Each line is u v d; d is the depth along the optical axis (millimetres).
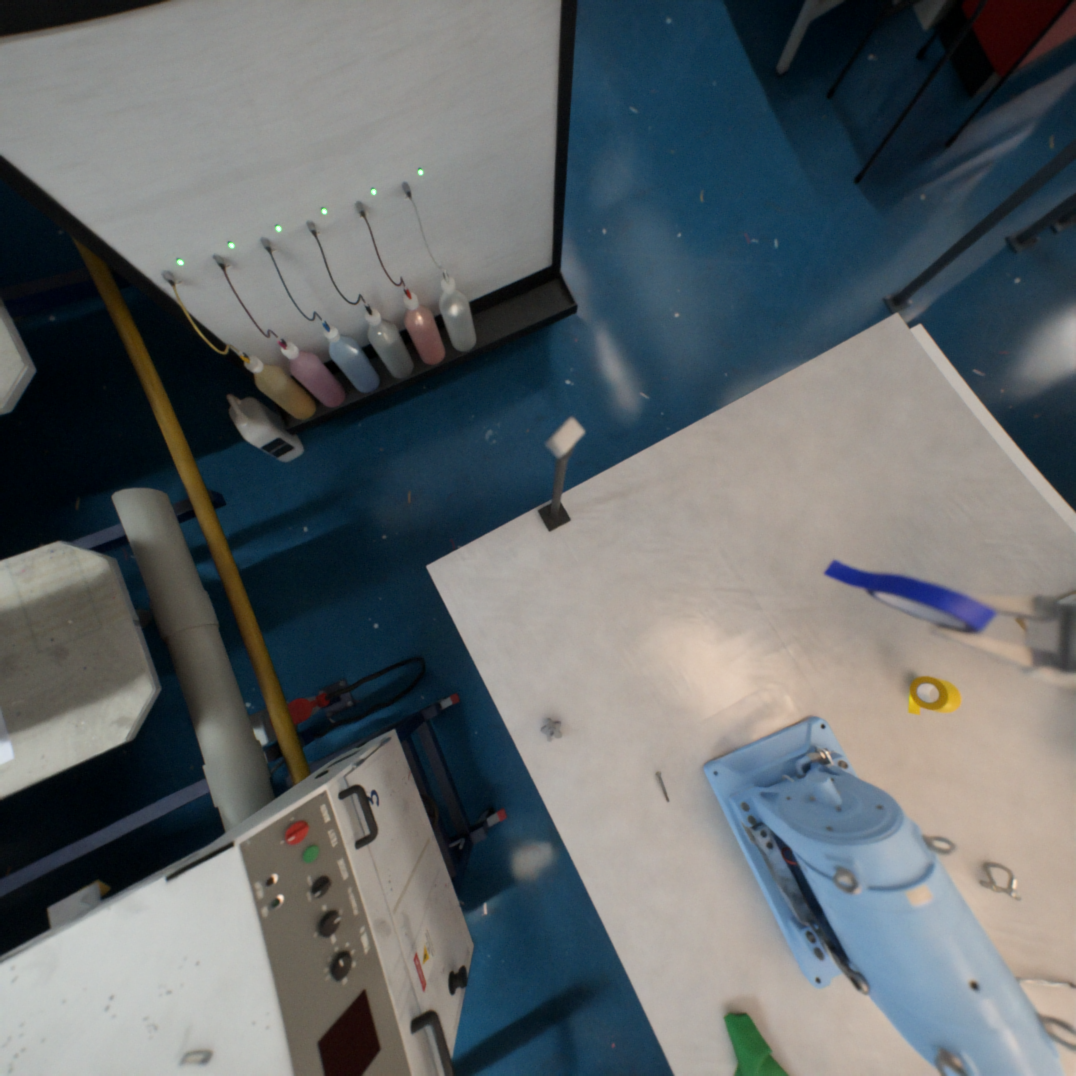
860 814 600
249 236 1058
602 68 1947
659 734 799
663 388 1756
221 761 867
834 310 1791
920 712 802
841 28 1946
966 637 442
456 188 1154
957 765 790
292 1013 604
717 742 797
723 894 764
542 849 1524
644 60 1948
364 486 1711
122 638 783
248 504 1704
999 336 1765
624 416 1741
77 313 1812
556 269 1549
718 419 882
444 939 871
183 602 924
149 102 834
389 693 1600
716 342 1780
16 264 1837
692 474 867
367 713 1576
